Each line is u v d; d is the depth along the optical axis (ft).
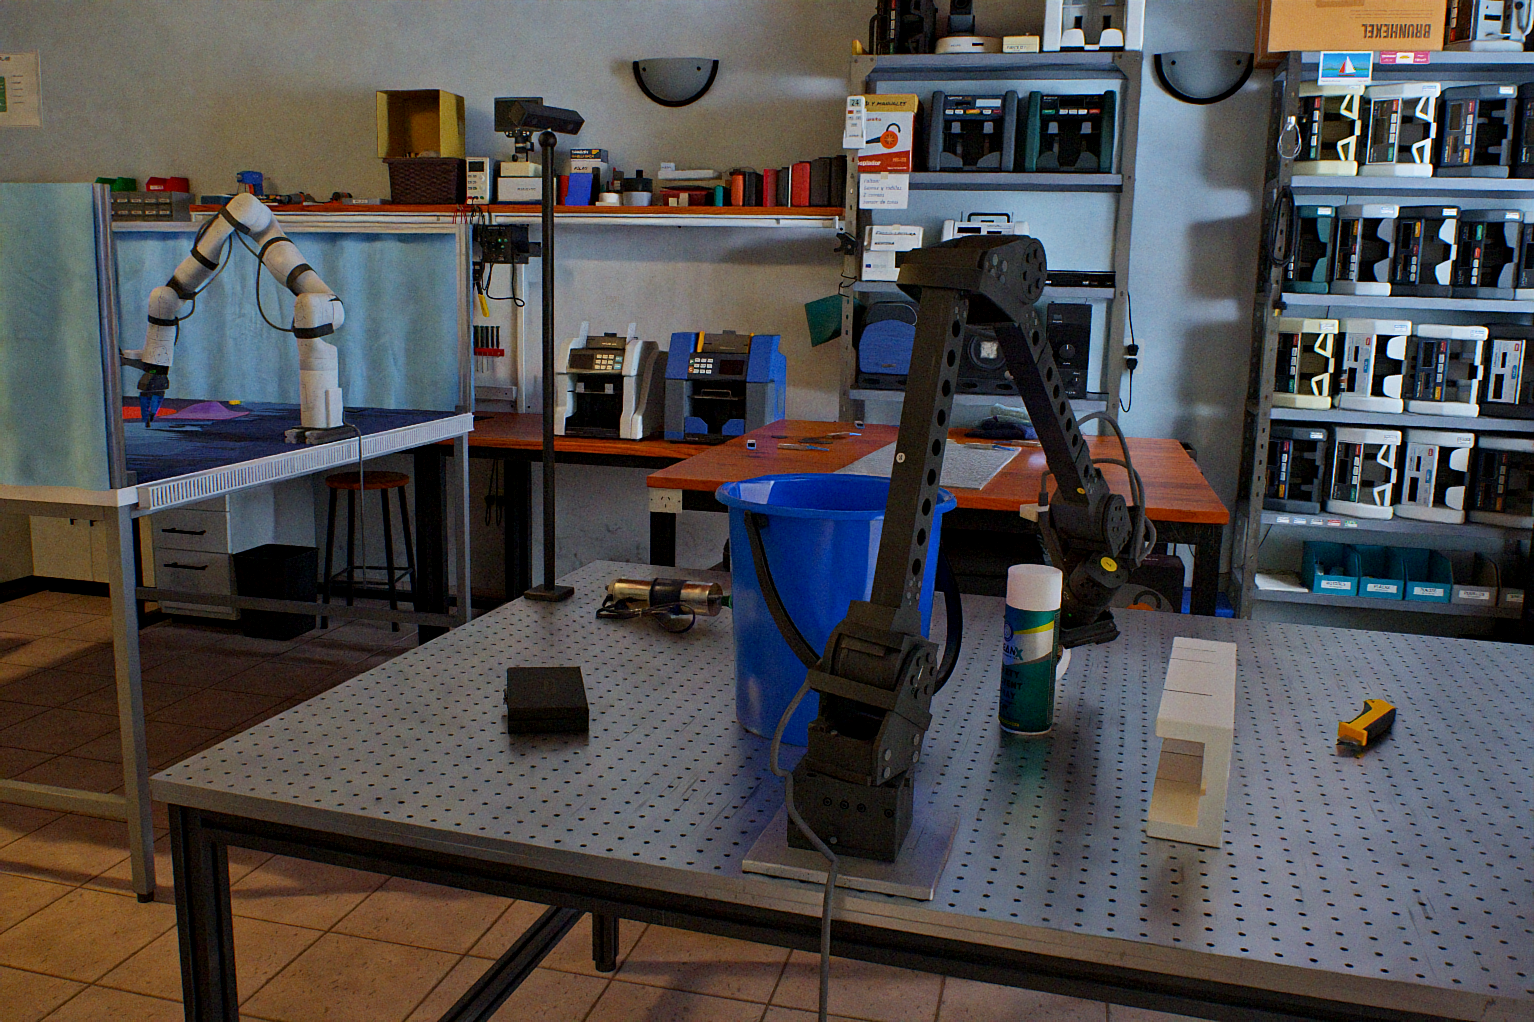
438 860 3.809
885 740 3.488
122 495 7.842
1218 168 13.328
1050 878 3.530
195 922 4.176
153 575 15.669
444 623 13.058
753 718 4.598
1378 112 12.078
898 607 3.626
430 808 3.883
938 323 3.652
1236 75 12.993
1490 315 12.925
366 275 12.800
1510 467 12.440
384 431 11.043
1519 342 12.028
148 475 8.354
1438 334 12.197
